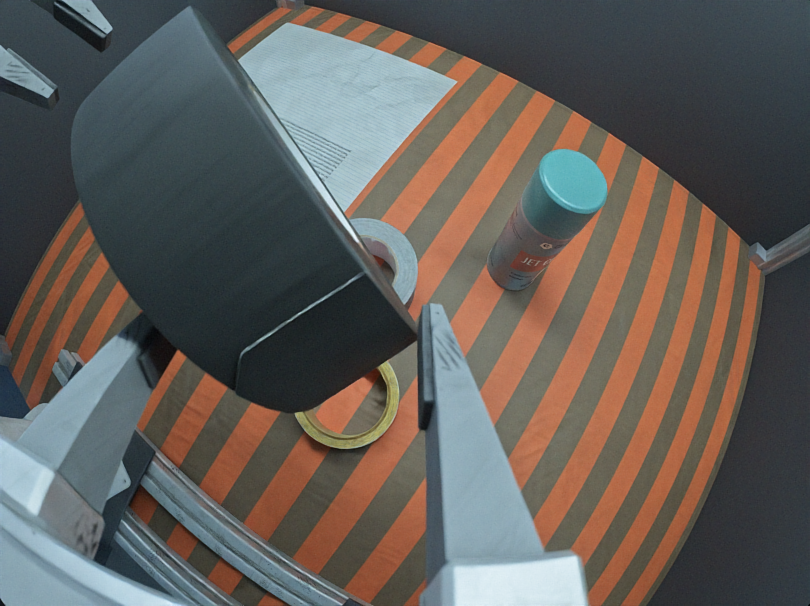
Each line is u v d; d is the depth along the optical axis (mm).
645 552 375
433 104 557
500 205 508
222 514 370
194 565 358
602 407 435
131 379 69
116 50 398
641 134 516
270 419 421
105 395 59
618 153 548
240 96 56
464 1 487
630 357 453
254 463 405
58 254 472
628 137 540
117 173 56
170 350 84
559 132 552
